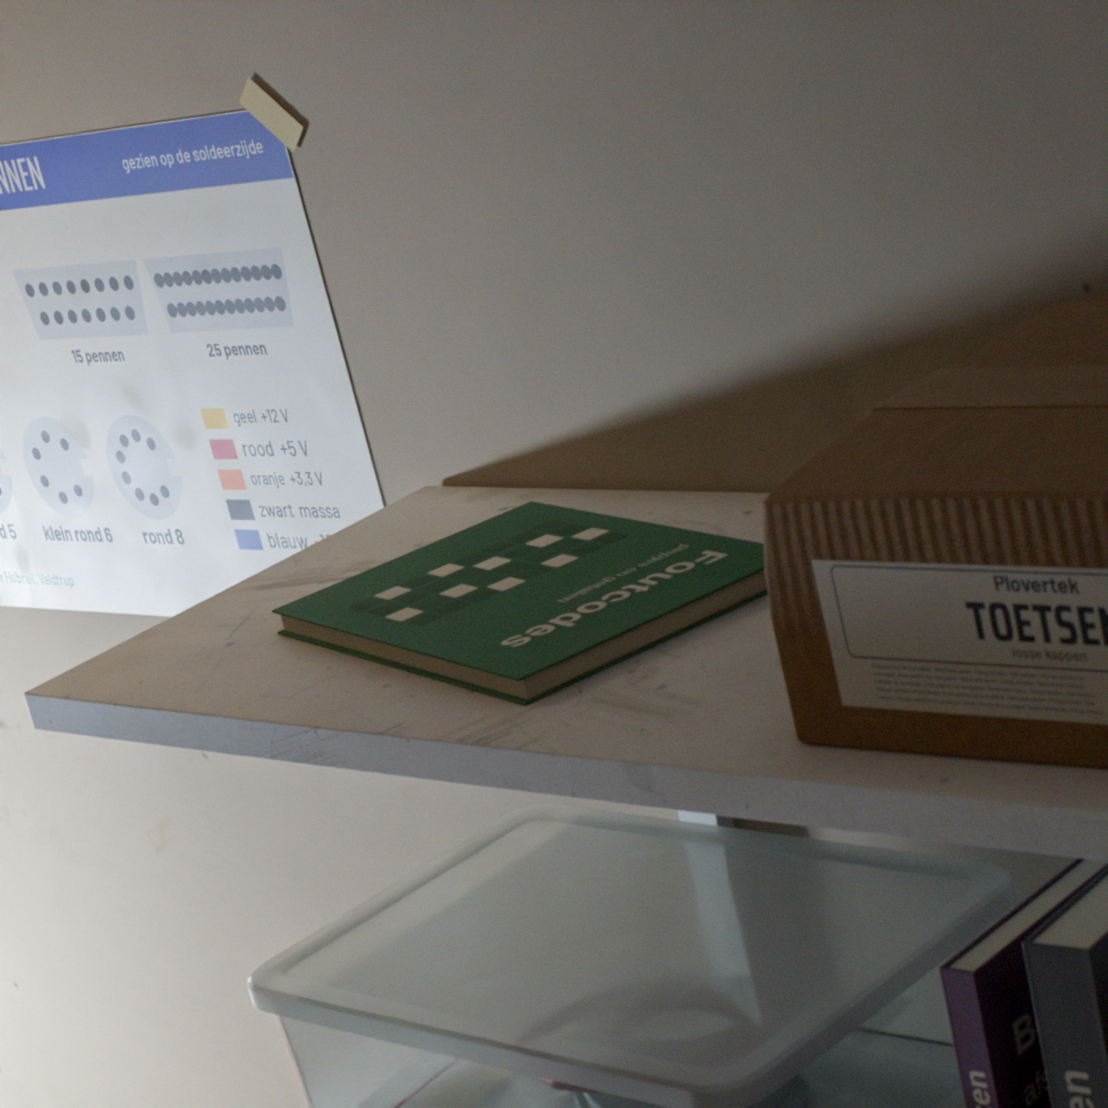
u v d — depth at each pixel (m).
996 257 1.242
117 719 1.346
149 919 1.919
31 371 1.795
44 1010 2.062
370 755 1.218
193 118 1.599
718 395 1.390
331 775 1.719
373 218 1.523
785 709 1.109
